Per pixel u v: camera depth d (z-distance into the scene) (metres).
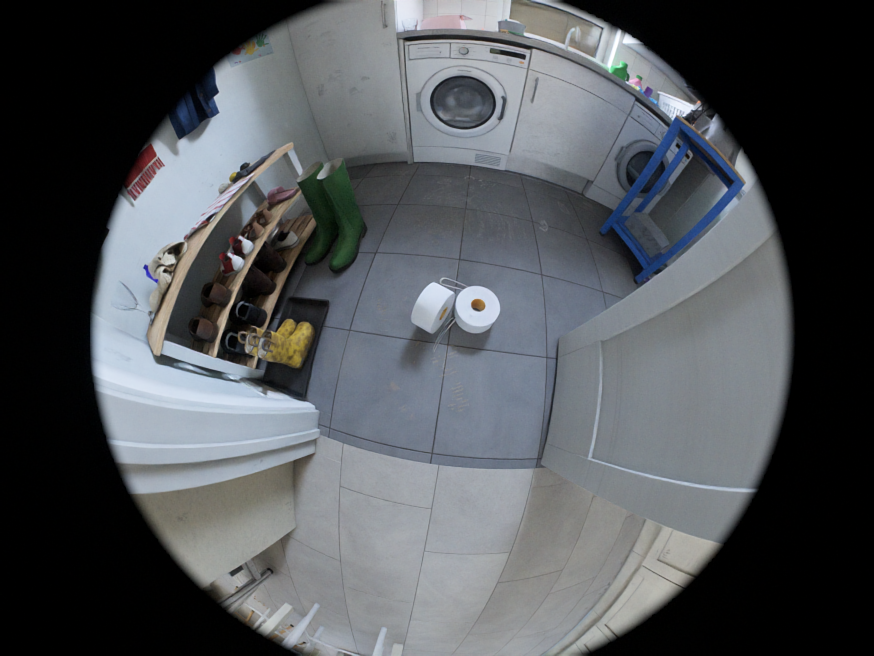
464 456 0.498
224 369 0.352
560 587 0.240
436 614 0.221
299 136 0.541
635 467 0.173
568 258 0.729
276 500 0.325
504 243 0.738
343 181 0.478
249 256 0.421
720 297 0.075
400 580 0.315
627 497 0.149
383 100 0.521
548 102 0.424
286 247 0.637
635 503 0.126
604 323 0.371
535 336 0.614
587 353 0.422
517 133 0.671
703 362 0.104
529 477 0.469
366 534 0.392
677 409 0.135
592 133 0.487
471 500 0.450
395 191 0.861
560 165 0.781
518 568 0.331
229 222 0.418
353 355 0.589
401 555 0.367
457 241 0.735
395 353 0.593
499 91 0.429
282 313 0.603
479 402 0.549
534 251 0.731
